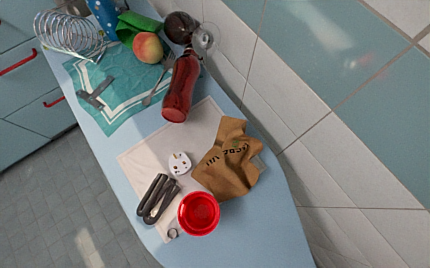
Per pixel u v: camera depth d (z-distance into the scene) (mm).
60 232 1224
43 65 915
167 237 427
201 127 509
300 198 676
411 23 179
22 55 828
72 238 1214
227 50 514
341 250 628
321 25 258
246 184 460
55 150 1397
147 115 521
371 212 390
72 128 1449
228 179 419
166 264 411
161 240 426
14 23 729
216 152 470
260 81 467
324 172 456
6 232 1222
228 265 411
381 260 457
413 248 344
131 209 446
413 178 268
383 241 409
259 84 479
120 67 569
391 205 333
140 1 657
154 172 473
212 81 554
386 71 222
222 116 510
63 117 1230
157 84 547
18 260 1170
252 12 353
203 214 437
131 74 561
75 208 1271
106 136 502
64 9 926
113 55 583
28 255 1179
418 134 231
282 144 559
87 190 1309
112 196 1299
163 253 418
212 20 488
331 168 424
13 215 1254
